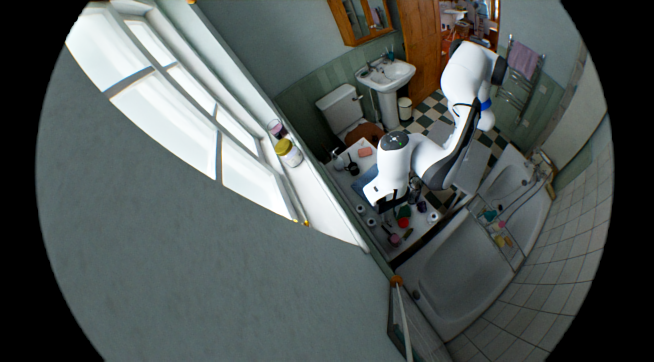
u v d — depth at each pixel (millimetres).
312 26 1028
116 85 75
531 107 706
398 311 192
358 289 156
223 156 333
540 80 432
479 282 699
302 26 998
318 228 474
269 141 744
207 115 325
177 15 246
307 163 617
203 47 402
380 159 379
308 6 882
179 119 231
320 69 1337
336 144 2131
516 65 612
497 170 807
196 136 266
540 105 569
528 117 805
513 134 1138
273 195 472
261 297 51
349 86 1482
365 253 395
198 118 303
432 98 2014
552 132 403
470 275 841
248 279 53
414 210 779
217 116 502
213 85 500
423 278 1013
